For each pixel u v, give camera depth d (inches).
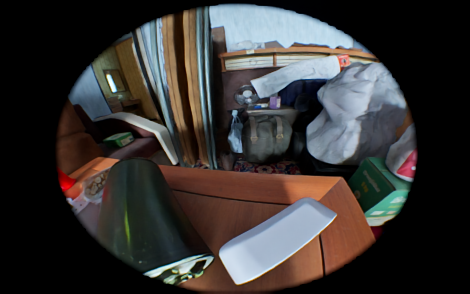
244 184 6.33
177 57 17.75
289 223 2.04
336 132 17.64
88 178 6.08
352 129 15.92
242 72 42.10
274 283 2.30
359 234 3.08
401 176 9.28
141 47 49.83
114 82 86.10
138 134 31.56
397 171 9.64
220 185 6.41
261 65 42.36
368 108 14.43
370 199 12.38
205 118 22.98
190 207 5.25
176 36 15.50
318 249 3.04
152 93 68.97
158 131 30.84
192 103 22.17
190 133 29.49
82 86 28.63
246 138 30.06
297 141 31.43
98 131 31.40
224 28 43.77
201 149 29.01
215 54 49.34
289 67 31.61
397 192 9.03
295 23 38.06
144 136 31.69
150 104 113.80
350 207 4.19
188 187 6.44
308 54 36.40
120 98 92.94
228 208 5.09
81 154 15.77
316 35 40.03
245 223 4.37
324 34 38.75
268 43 45.43
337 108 15.83
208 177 7.09
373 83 13.26
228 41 48.56
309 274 2.36
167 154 35.19
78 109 25.64
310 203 2.38
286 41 44.95
